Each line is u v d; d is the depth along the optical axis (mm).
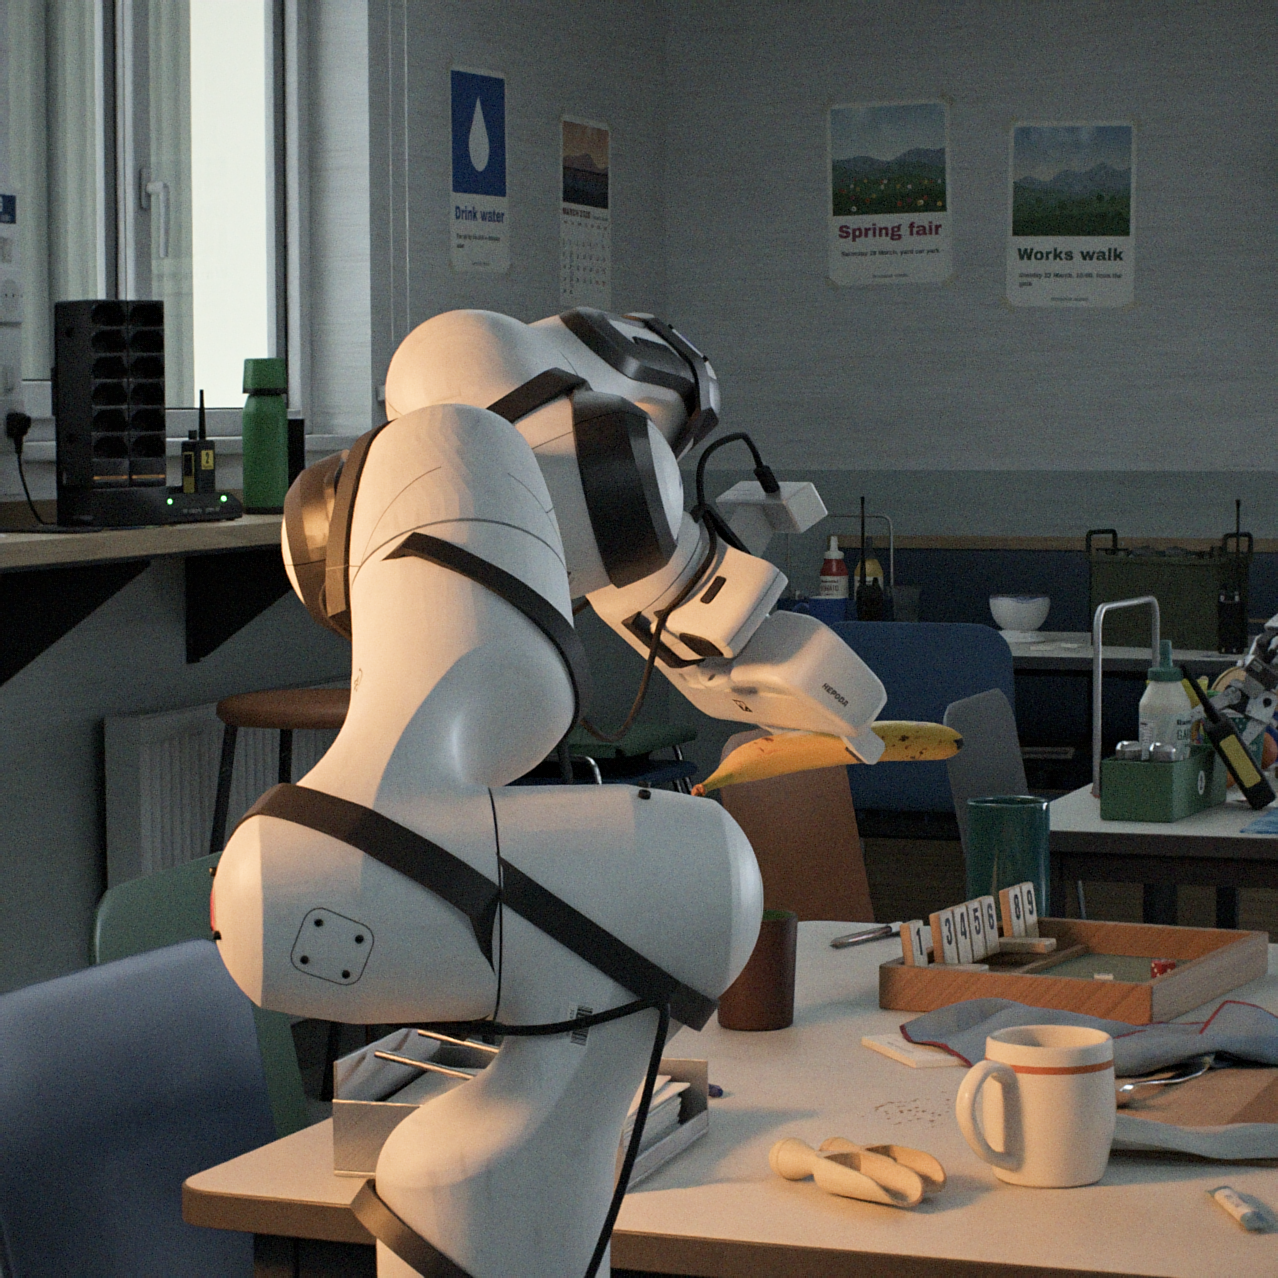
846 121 7838
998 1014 2576
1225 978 2815
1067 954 2943
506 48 7125
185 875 3091
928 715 6504
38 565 4836
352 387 6577
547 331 2034
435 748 1592
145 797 5587
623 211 7766
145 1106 2561
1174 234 7586
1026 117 7687
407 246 6543
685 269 8010
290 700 5522
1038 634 6988
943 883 7441
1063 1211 2062
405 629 1641
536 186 7293
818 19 7844
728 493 2259
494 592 1650
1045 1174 2118
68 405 5155
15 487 5276
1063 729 7691
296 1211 2109
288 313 6558
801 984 2885
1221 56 7516
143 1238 2527
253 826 1561
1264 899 7187
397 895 1537
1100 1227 2021
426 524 1679
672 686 8105
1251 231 7524
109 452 5199
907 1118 2338
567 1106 1556
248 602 5869
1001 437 7767
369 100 6523
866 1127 2310
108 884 5607
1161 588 6800
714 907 1564
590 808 1572
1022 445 7751
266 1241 2165
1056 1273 1928
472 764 1642
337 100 6541
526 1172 1555
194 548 5202
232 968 1564
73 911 5567
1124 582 6855
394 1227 1566
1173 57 7555
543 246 7337
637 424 1822
